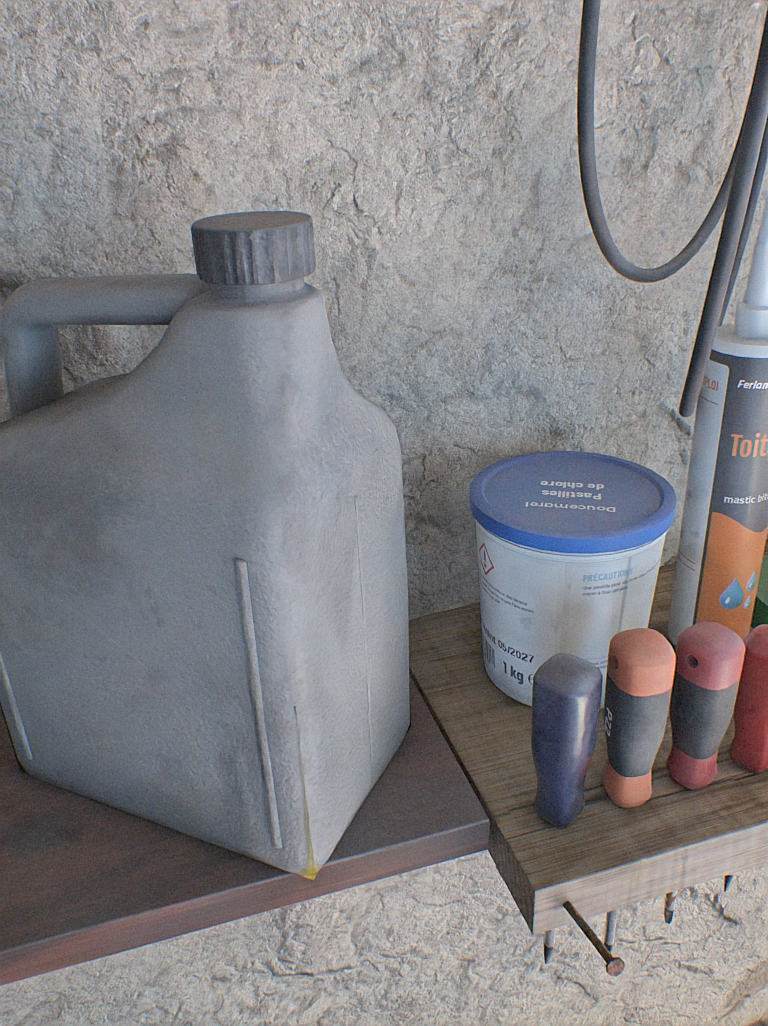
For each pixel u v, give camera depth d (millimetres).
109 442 371
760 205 588
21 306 403
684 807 468
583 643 508
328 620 380
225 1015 766
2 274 467
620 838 451
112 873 432
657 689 426
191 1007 751
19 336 414
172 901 416
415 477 594
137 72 442
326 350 370
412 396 568
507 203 529
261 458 345
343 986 803
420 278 534
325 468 364
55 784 481
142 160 462
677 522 676
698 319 604
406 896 780
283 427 350
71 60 432
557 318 572
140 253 479
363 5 459
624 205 558
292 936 749
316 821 408
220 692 383
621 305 582
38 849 448
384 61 476
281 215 355
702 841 448
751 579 543
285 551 342
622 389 610
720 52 533
